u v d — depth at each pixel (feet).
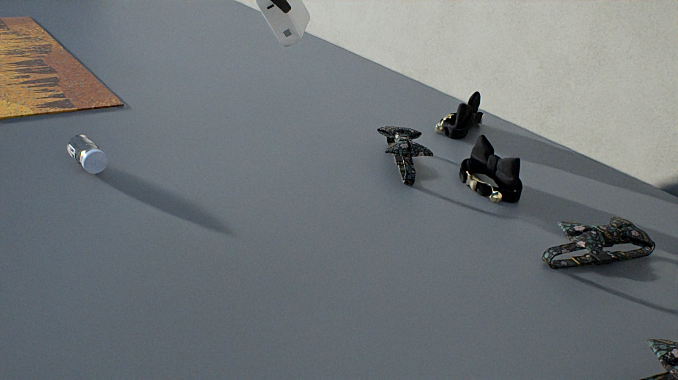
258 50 4.211
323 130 3.030
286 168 2.601
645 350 1.778
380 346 1.672
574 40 3.184
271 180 2.487
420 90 3.791
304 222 2.218
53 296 1.711
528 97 3.470
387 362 1.619
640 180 3.038
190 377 1.499
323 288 1.878
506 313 1.864
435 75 4.007
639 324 1.887
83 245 1.944
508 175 2.541
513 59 3.504
